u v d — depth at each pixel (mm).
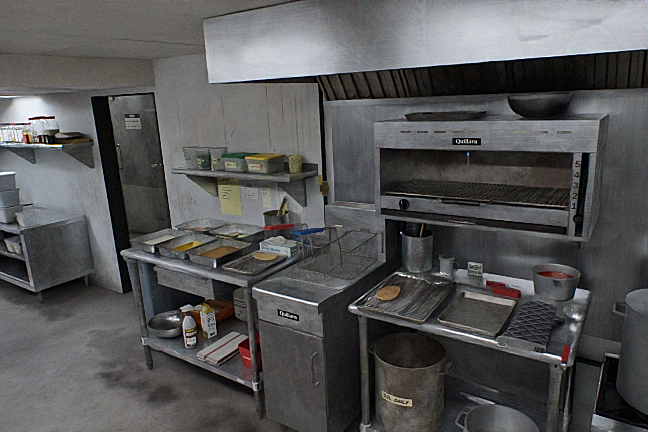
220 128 3364
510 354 2530
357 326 2388
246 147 3264
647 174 1995
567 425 2211
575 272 2110
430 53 1451
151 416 2802
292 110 2968
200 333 3258
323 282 2334
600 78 1927
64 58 3072
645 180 2004
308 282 2347
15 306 4474
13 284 5046
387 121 2158
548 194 2068
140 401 2949
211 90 3326
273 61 1795
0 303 4561
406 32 1478
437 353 2306
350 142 2780
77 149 4264
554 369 1685
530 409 2325
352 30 1580
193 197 3709
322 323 2108
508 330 1787
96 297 4597
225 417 2762
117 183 4470
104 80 3312
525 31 1291
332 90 2649
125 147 6502
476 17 1353
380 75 2433
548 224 1850
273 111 3056
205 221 3519
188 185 3709
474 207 2002
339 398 2311
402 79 2369
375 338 2578
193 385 3090
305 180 3036
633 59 1829
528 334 1742
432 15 1421
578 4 1209
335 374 2253
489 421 2204
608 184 2085
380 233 2532
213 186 3506
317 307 2064
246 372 2765
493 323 1882
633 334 1742
